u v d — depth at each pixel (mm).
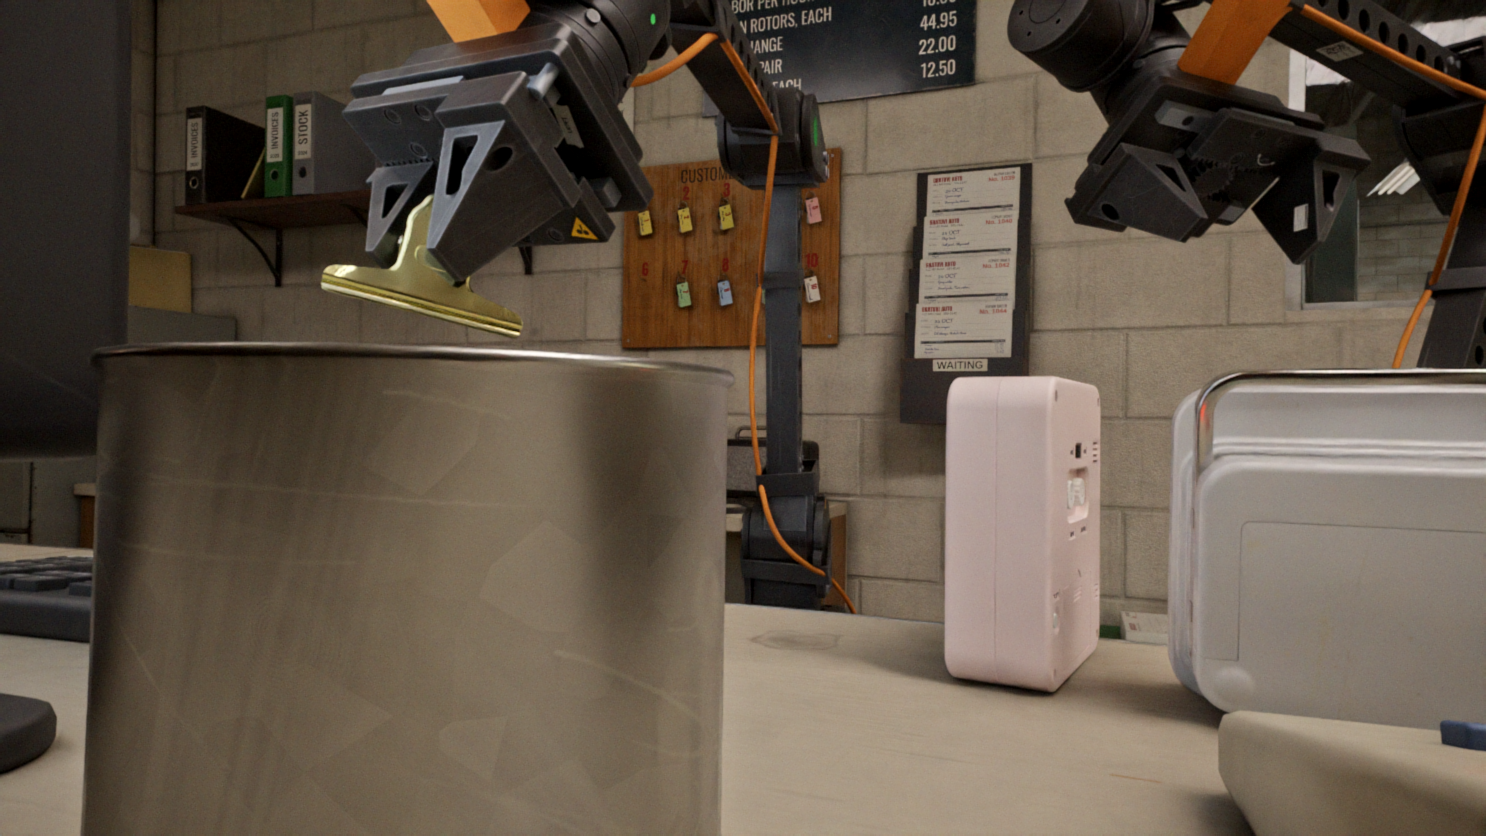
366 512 118
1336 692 341
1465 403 352
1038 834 258
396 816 118
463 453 121
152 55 3353
